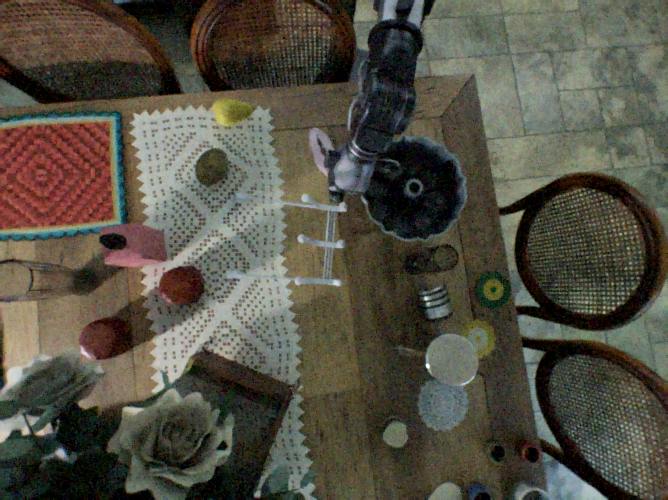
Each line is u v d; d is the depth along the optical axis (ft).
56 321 2.635
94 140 2.787
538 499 2.796
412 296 2.900
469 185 3.046
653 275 2.558
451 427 2.806
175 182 2.816
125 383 2.633
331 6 2.661
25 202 2.698
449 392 2.837
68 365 1.252
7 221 2.668
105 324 2.487
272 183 2.885
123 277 2.711
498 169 5.852
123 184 2.781
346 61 3.210
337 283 2.648
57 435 0.871
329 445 2.718
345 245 2.895
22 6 2.476
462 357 2.024
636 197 2.623
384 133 1.702
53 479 0.923
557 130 6.026
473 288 2.952
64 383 1.188
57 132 2.780
